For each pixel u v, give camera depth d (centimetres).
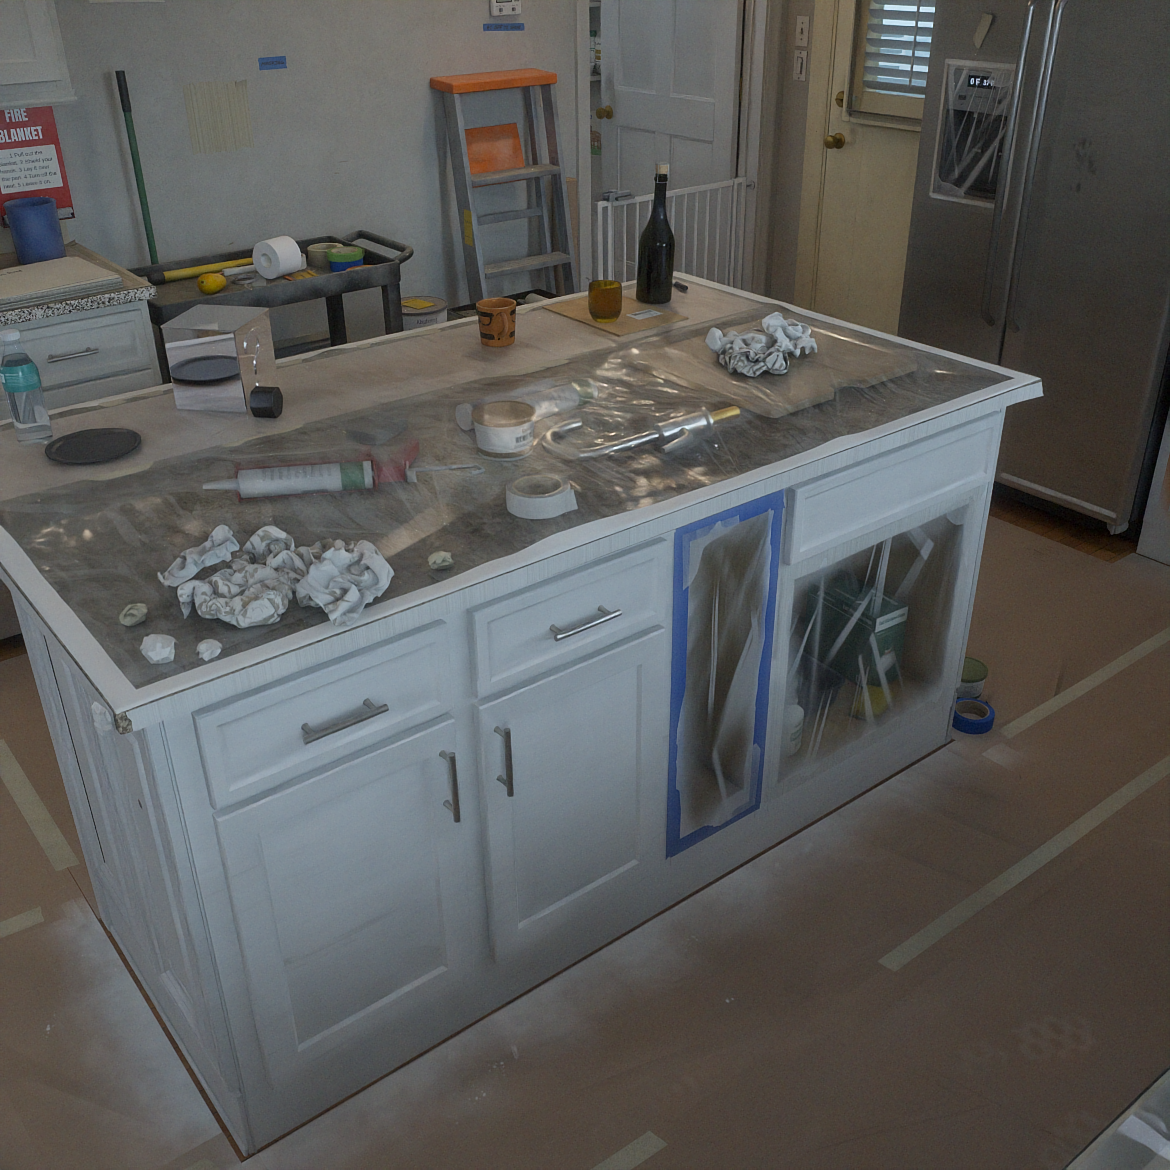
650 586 201.3
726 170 531.6
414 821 188.0
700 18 516.8
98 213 364.5
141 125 362.6
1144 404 349.0
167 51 359.2
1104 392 357.5
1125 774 280.1
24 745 295.2
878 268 503.8
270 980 181.4
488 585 175.1
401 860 189.1
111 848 201.6
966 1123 199.8
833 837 262.3
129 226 371.4
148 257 378.4
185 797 162.2
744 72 511.6
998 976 227.3
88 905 246.7
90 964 232.7
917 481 237.4
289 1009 186.4
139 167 359.6
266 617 162.9
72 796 223.6
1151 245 333.0
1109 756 286.2
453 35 413.0
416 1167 194.1
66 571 178.8
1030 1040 214.3
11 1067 211.9
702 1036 216.1
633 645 203.5
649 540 199.4
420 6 402.0
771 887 249.0
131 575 177.4
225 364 230.5
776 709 240.7
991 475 253.4
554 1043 215.2
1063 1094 204.5
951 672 279.1
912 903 244.5
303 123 392.6
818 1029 217.0
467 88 407.2
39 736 298.4
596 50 585.0
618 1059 212.0
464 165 414.0
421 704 179.8
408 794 184.8
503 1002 222.9
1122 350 349.0
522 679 190.2
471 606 180.8
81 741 202.0
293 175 397.1
